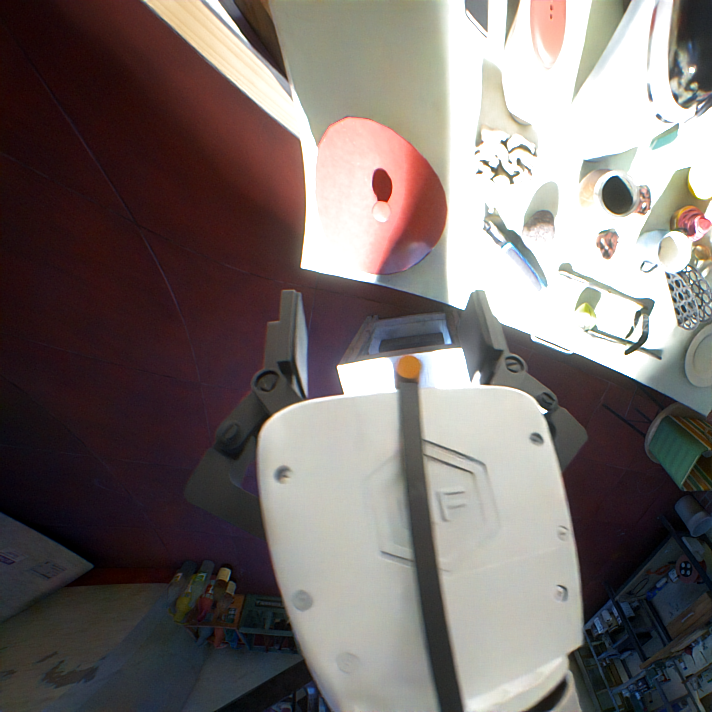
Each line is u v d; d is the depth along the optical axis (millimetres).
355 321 1023
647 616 3071
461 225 402
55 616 1110
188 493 77
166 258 701
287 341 93
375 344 987
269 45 318
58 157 608
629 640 2827
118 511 1103
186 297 755
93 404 857
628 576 3098
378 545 84
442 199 312
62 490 1000
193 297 760
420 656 82
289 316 95
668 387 742
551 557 107
